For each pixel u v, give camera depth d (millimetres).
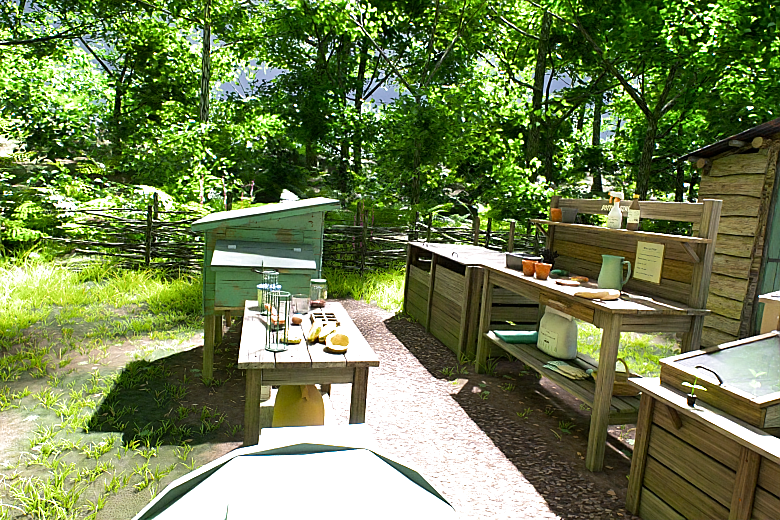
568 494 2305
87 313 4609
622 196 3013
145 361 3491
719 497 1813
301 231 3278
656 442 2104
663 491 2057
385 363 3924
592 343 4970
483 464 2513
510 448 2697
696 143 11162
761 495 1665
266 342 1765
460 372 3845
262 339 1871
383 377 3615
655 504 2092
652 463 2119
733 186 4766
